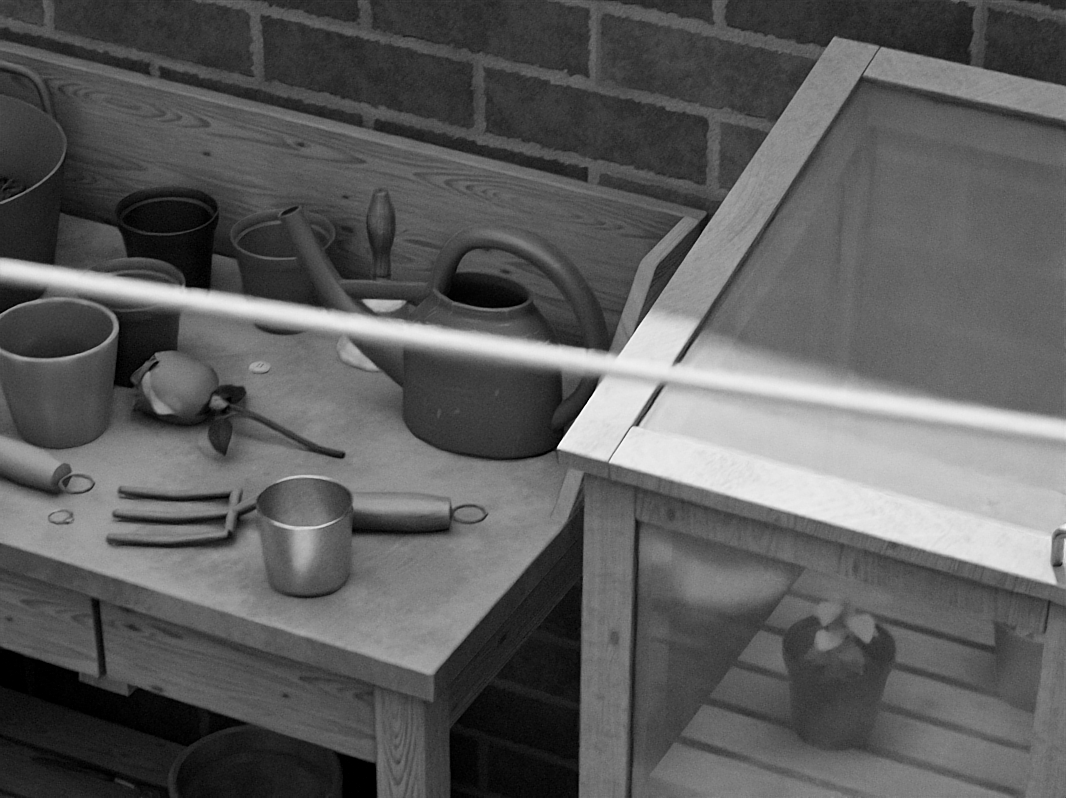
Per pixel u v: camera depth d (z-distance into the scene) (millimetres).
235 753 3000
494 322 2478
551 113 2605
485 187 2638
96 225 2855
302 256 2534
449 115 2653
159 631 2436
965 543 1996
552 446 2546
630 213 2586
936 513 2017
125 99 2762
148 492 2470
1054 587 1967
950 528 2006
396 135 2690
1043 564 1978
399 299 2532
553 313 2680
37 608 2477
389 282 2529
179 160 2773
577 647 2928
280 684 2408
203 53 2735
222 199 2776
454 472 2522
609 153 2601
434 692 2305
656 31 2515
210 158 2756
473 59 2610
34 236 2675
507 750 3045
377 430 2572
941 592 2035
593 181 2624
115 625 2455
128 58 2776
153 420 2576
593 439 2088
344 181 2703
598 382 2484
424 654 2312
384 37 2638
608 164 2608
